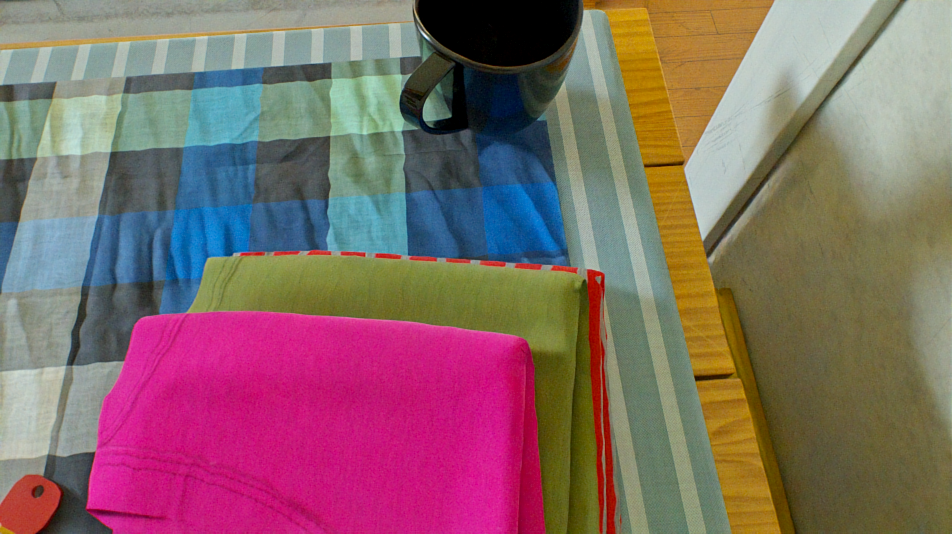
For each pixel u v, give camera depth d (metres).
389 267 0.291
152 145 0.350
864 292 0.413
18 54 0.383
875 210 0.397
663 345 0.298
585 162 0.344
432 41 0.276
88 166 0.345
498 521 0.236
